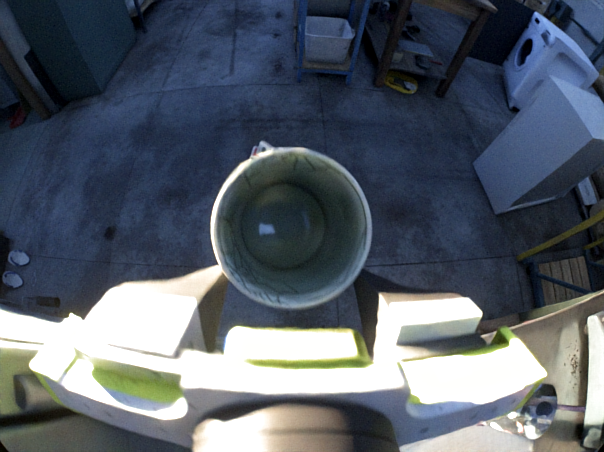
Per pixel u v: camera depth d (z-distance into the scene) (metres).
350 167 1.367
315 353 0.059
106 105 1.477
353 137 1.449
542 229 1.322
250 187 0.148
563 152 0.803
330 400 0.051
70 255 1.067
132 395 0.060
